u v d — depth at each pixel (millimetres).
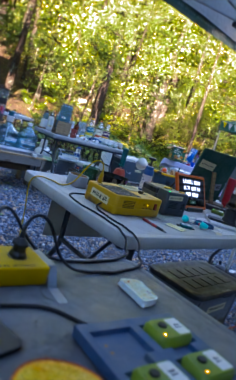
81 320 544
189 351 535
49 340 484
